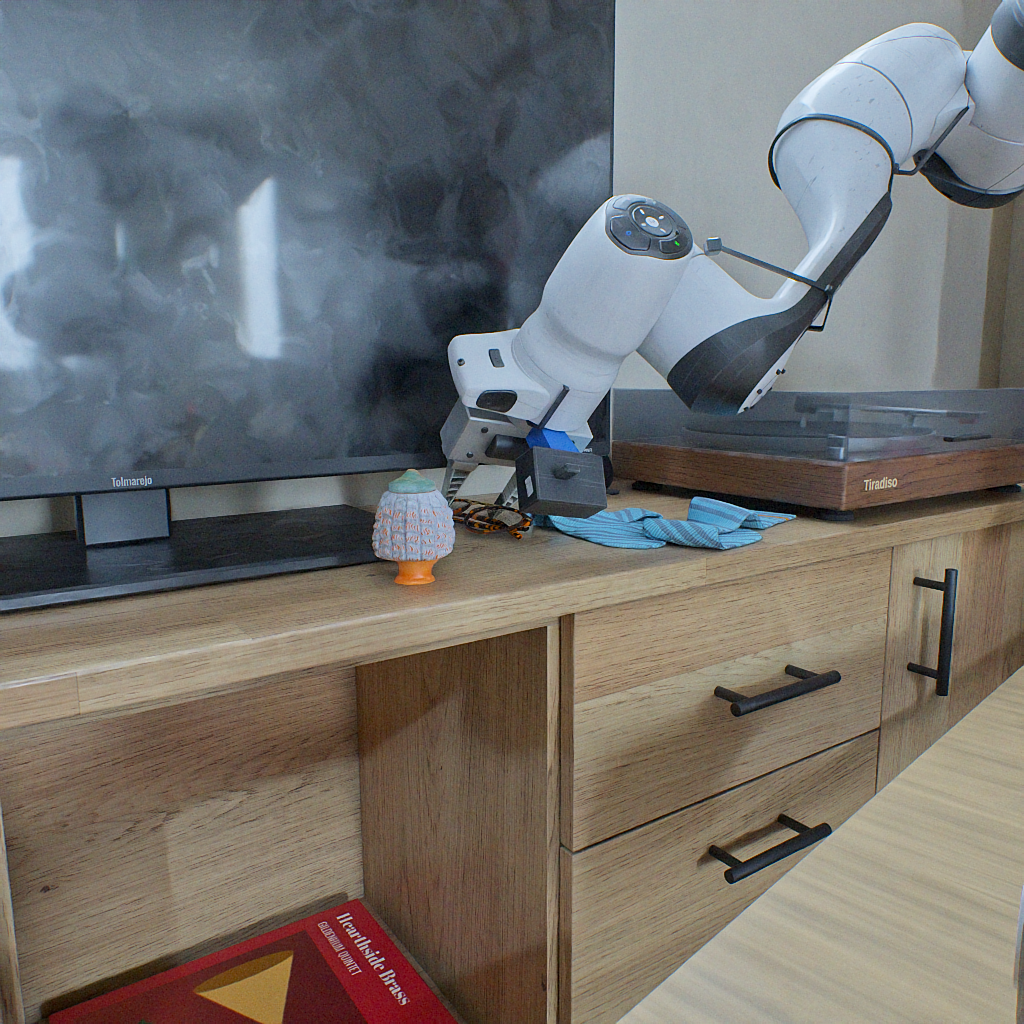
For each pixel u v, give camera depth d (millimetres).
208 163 644
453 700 783
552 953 693
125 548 665
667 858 729
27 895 808
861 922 365
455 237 773
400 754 893
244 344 677
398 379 759
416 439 777
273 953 882
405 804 895
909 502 969
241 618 518
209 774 894
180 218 638
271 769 933
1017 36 683
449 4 740
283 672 492
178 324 647
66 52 583
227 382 674
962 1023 308
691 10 1181
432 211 756
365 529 742
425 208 752
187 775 881
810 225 739
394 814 922
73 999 845
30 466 603
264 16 654
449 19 741
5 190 573
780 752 802
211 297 658
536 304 833
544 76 804
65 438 613
